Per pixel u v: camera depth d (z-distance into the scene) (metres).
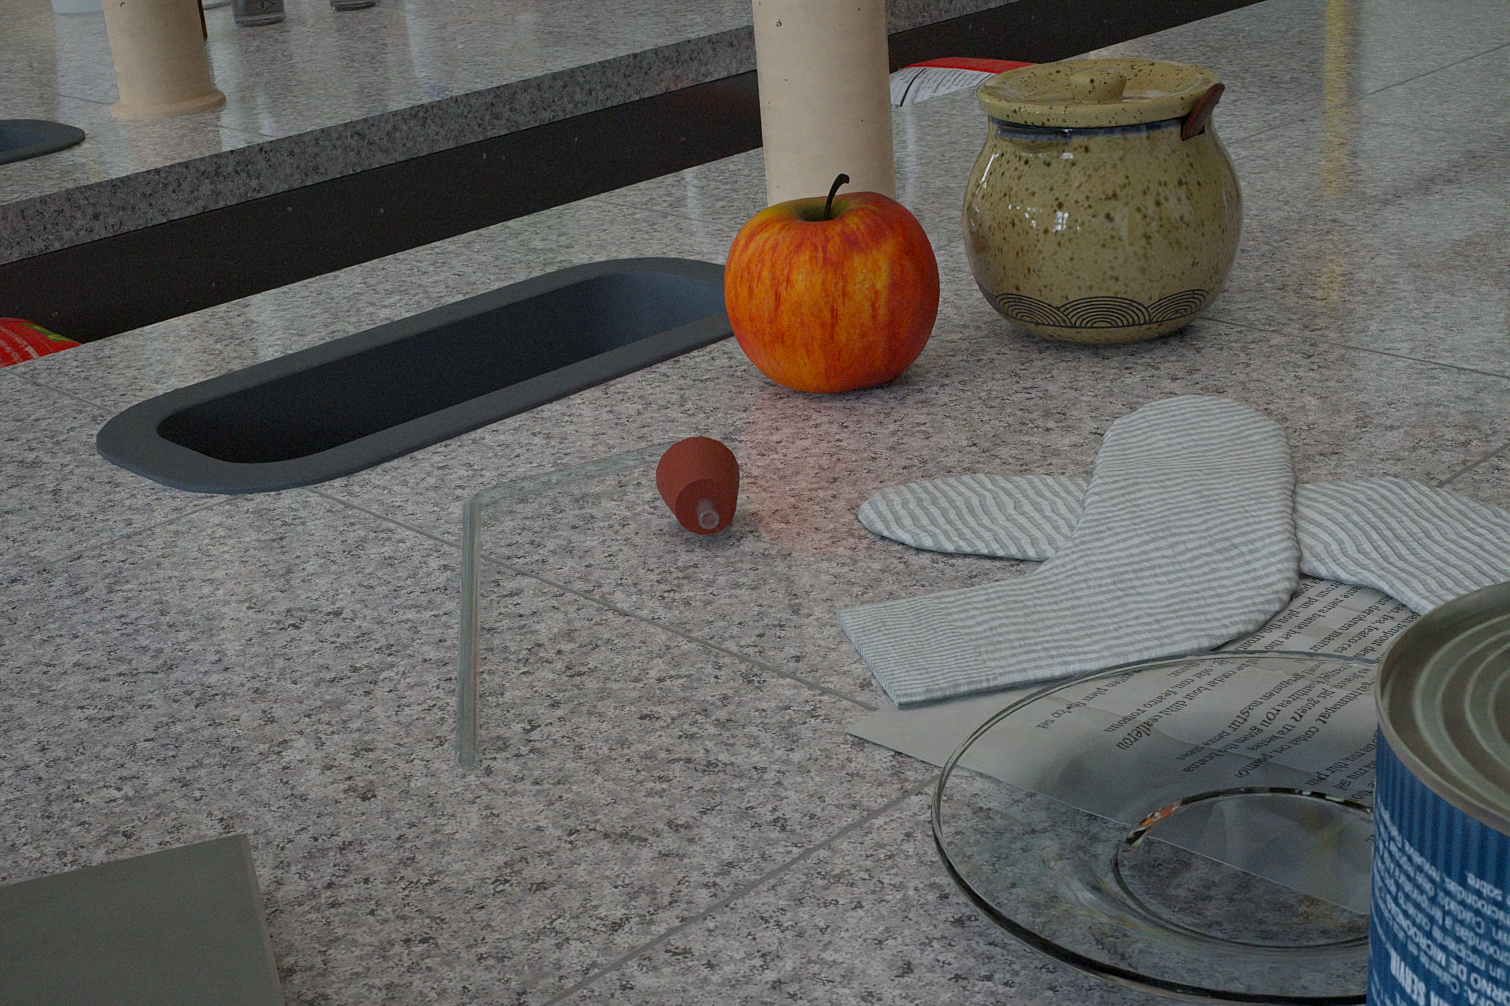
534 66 1.374
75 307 1.164
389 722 0.549
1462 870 0.265
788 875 0.468
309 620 0.610
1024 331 0.789
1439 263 0.843
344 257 1.275
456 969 0.444
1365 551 0.586
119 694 0.575
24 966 0.432
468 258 0.957
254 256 1.233
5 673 0.593
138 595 0.636
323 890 0.476
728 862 0.475
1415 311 0.791
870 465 0.689
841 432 0.719
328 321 0.883
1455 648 0.303
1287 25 1.314
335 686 0.570
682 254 0.937
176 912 0.446
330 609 0.616
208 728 0.553
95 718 0.563
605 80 1.381
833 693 0.545
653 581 0.618
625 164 1.408
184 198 1.194
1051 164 0.747
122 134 1.271
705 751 0.522
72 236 1.154
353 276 0.944
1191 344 0.775
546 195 1.369
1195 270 0.754
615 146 1.399
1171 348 0.773
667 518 0.661
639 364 0.794
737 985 0.432
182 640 0.604
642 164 1.419
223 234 1.216
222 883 0.456
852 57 0.897
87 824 0.512
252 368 0.822
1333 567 0.581
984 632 0.561
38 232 1.140
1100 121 0.733
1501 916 0.261
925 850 0.473
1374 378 0.729
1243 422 0.688
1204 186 0.749
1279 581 0.574
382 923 0.462
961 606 0.577
